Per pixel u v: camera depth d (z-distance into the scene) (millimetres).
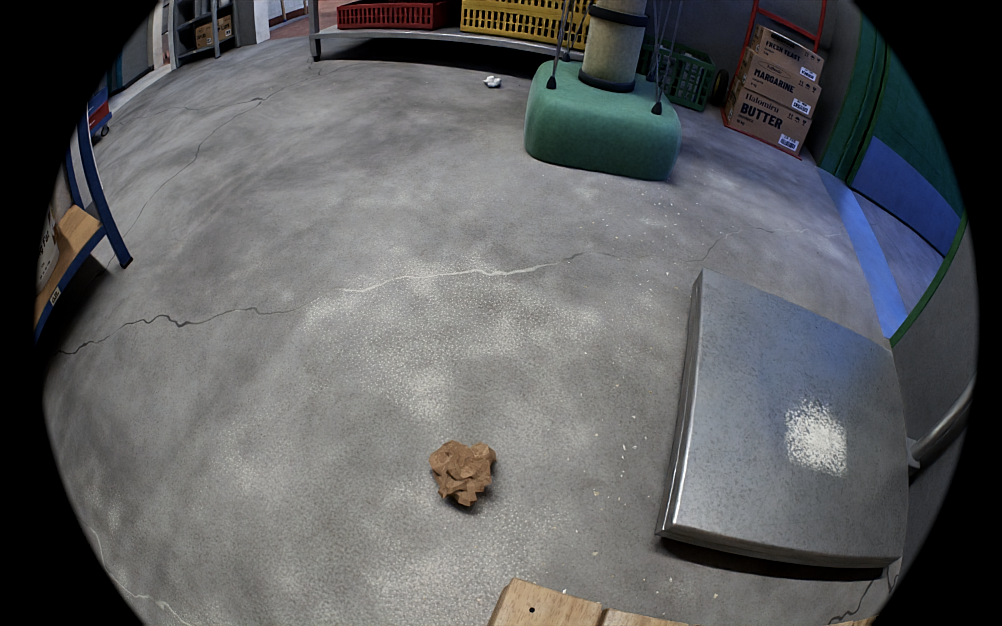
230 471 507
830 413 549
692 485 475
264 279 754
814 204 1184
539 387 651
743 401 559
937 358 545
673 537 471
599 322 745
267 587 410
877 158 1197
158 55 2667
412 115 1264
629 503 537
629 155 1036
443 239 858
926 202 1153
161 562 380
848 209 1221
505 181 1020
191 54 2456
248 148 1117
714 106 1691
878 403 563
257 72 1735
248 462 521
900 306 884
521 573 470
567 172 1075
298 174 1006
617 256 867
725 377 585
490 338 705
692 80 1500
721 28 1493
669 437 607
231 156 1086
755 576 457
